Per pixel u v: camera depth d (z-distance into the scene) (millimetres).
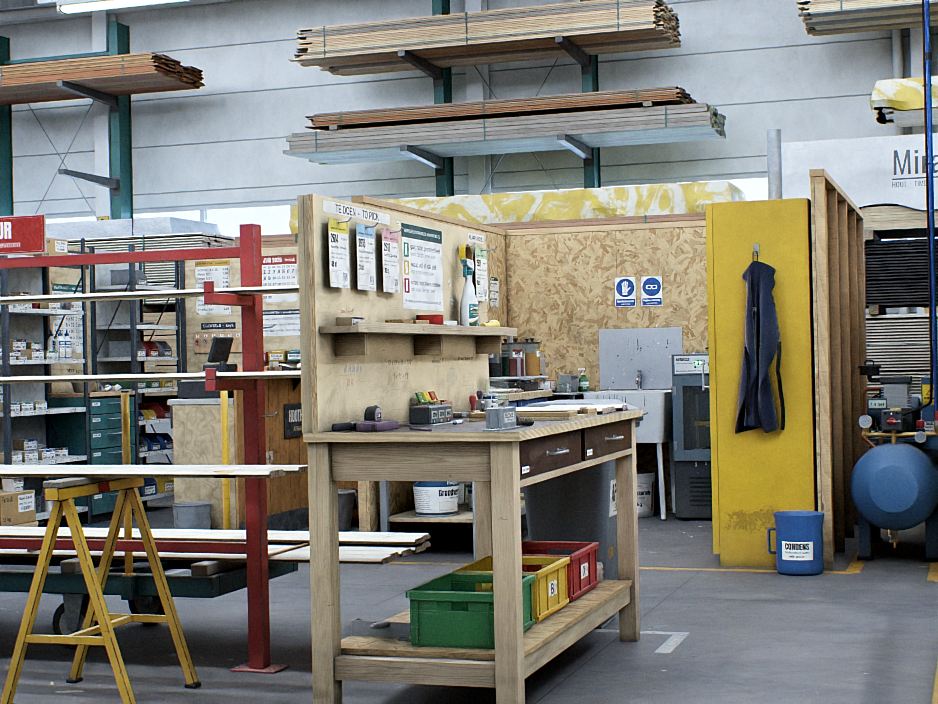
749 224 7970
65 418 10919
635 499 5991
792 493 7906
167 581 5832
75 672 5423
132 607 6611
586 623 5302
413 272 5422
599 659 5632
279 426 9991
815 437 7988
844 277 9124
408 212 9285
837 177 11671
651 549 8772
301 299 4661
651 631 6173
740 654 5667
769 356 7808
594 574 5771
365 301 4994
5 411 9940
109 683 5399
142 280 11619
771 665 5456
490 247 10846
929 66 7811
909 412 7929
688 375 10711
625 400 10312
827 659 5540
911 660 5489
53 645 6162
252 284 5560
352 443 4621
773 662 5508
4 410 9942
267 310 11852
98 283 11642
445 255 5755
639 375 10816
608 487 6212
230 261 11951
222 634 6326
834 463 8474
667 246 10824
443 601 4975
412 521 8653
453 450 4520
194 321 12051
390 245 5148
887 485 7782
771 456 7939
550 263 11093
